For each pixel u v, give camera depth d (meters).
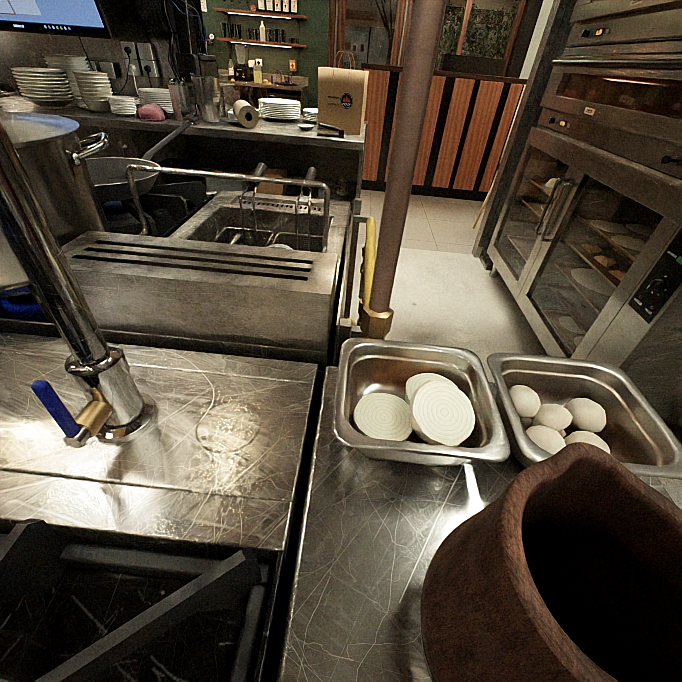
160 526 0.311
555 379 0.444
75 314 0.293
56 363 0.455
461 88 3.531
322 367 0.532
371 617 0.271
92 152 0.524
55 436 0.372
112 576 0.310
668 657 0.167
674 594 0.171
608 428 0.420
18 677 0.256
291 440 0.391
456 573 0.199
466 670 0.183
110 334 0.519
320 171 2.580
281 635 0.350
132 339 0.522
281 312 0.471
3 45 2.232
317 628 0.263
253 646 0.266
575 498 0.209
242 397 0.434
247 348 0.518
